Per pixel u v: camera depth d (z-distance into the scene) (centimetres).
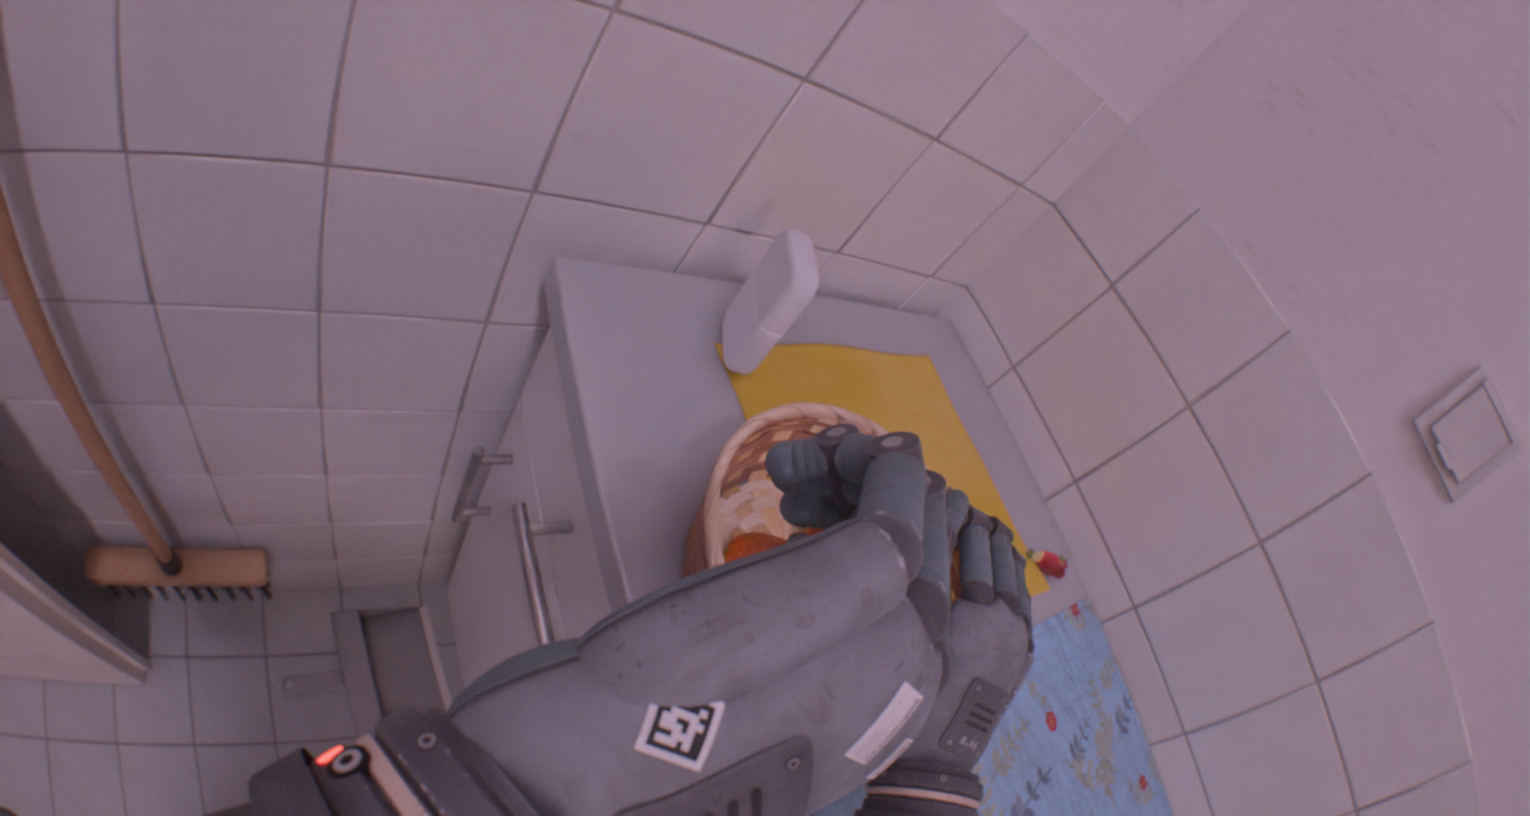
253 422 51.4
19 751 40.6
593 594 41.8
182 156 27.6
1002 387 70.3
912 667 11.6
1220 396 49.3
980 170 56.2
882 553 11.1
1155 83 51.6
